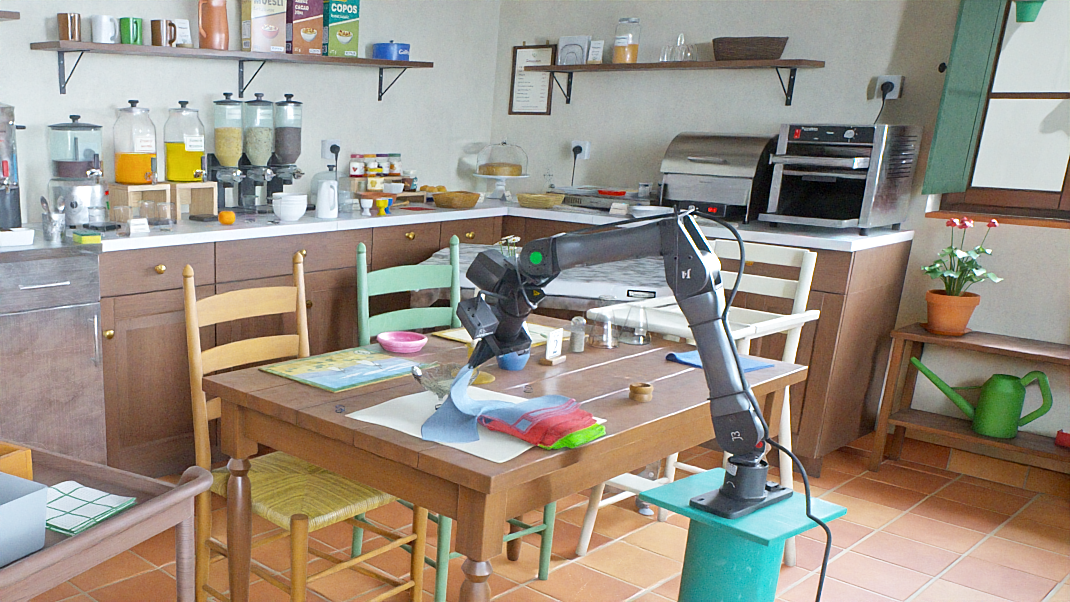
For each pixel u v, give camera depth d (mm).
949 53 3670
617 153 4739
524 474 1690
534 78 4991
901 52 3786
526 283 1740
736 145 3980
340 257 3976
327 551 3134
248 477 2266
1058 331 3582
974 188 3785
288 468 2504
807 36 4023
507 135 5186
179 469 3789
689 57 4396
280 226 3701
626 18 4418
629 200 4330
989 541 3284
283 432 2098
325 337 4031
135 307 3404
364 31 4527
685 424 2138
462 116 5093
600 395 2106
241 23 4088
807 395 3731
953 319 3647
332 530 3291
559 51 4725
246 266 3675
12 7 3457
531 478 1707
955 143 3633
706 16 4308
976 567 3091
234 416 2187
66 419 3275
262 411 2058
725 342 1556
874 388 3992
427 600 2831
